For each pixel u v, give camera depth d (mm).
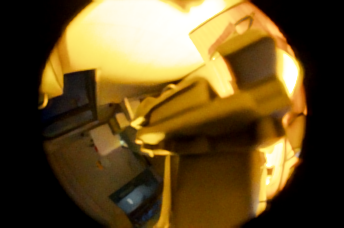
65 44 93
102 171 1881
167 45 384
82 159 1577
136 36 248
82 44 142
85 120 1124
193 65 825
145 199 2292
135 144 1057
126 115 924
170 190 57
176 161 75
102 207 1278
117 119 828
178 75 973
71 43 108
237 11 149
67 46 104
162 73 733
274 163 213
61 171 908
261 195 95
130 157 2701
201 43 303
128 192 2127
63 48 97
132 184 2226
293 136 117
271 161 225
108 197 1605
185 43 414
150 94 1118
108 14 111
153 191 2639
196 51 549
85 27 101
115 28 169
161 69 646
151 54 409
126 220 1252
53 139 590
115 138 1463
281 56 103
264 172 138
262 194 95
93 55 213
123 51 292
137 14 157
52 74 78
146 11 158
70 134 862
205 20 255
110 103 771
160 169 2759
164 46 383
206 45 294
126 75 492
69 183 945
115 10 110
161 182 3010
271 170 223
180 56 553
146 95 1069
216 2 150
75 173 1245
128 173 2434
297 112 125
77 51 148
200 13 211
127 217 1378
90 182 1462
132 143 1133
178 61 621
